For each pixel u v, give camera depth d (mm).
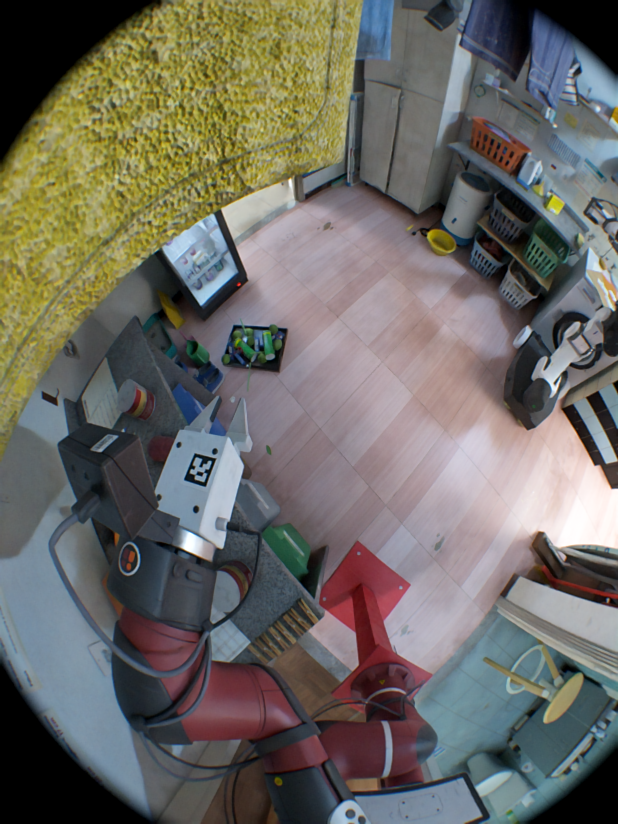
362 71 1129
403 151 1523
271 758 106
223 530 199
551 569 1236
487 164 1100
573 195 899
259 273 1878
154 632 110
